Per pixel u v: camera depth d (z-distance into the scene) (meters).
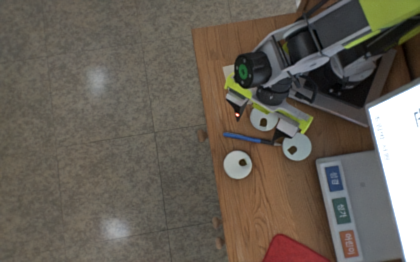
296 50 0.659
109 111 1.908
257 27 1.000
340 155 0.926
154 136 1.885
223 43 0.993
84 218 1.819
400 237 0.784
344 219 0.876
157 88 1.927
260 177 0.933
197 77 1.937
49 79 1.937
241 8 1.999
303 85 0.950
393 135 0.763
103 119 1.901
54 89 1.928
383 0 0.589
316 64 0.676
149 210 1.824
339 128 0.953
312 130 0.952
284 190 0.927
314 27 0.678
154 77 1.937
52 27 1.984
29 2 2.008
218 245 1.168
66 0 2.010
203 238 1.801
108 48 1.964
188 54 1.958
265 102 0.773
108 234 1.806
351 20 0.618
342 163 0.916
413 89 0.695
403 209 0.763
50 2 2.008
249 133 0.952
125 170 1.857
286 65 0.708
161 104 1.913
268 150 0.944
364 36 0.615
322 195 0.925
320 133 0.951
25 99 1.920
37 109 1.911
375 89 0.955
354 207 0.899
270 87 0.747
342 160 0.917
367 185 0.907
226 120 0.958
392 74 0.976
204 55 0.987
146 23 1.987
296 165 0.938
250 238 0.909
